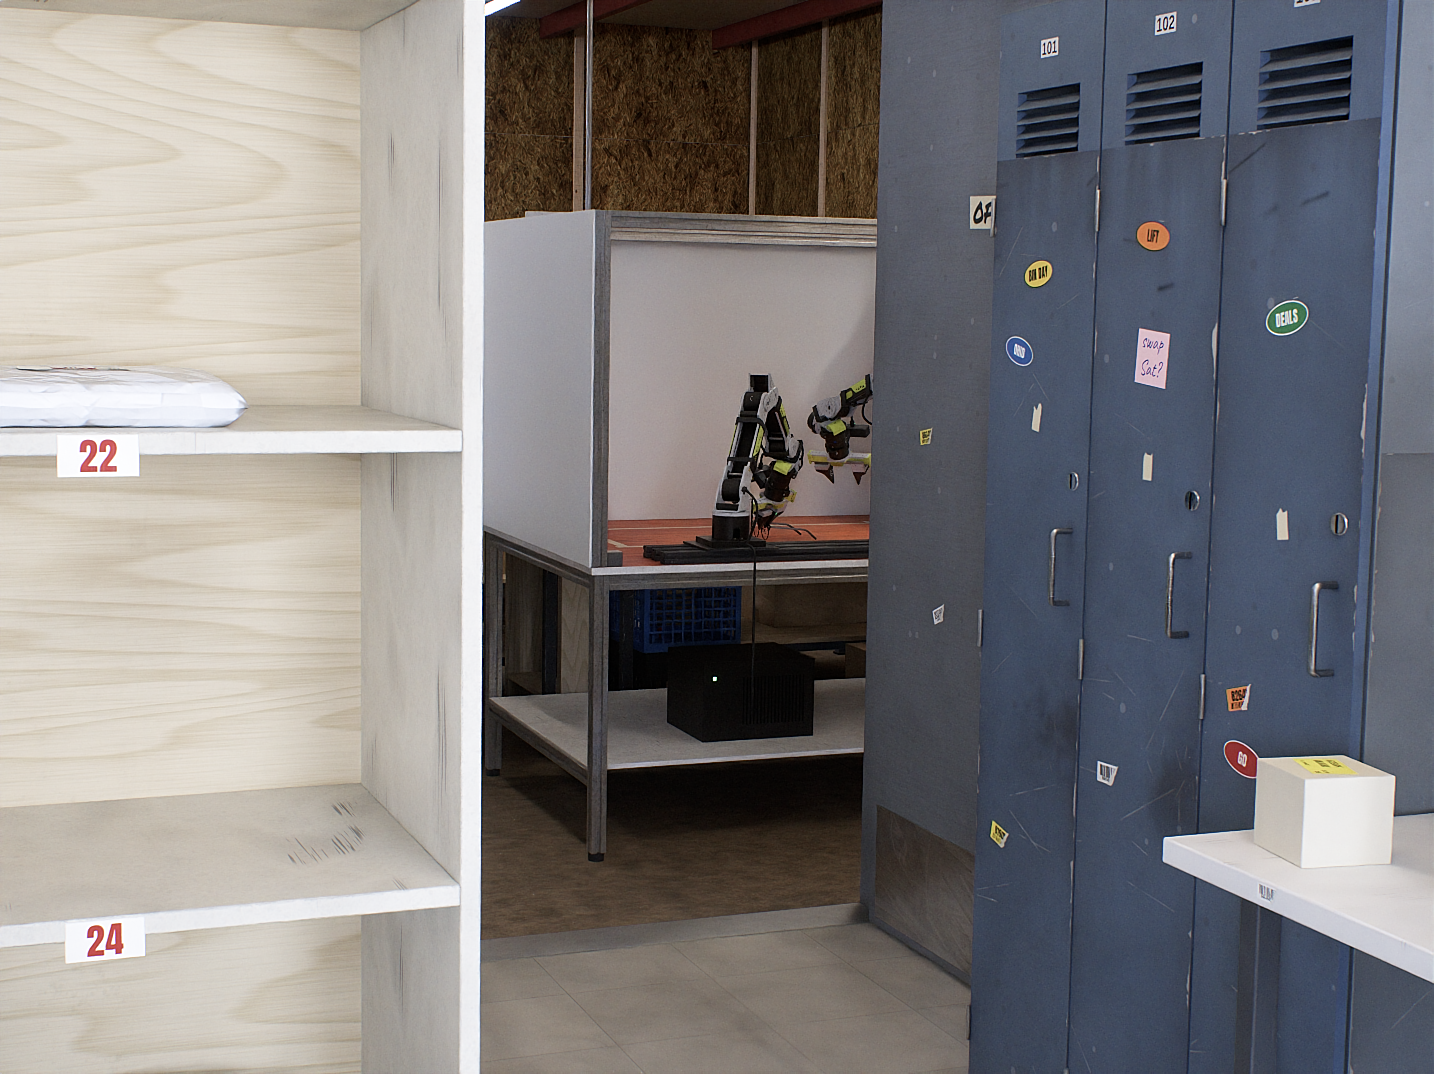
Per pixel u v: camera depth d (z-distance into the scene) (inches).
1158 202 114.56
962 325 164.16
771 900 189.61
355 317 80.88
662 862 201.83
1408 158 98.08
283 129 79.11
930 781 171.11
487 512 232.02
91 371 67.45
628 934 178.16
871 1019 158.39
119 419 64.67
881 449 178.04
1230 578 109.24
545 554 212.05
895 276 174.80
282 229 79.50
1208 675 111.27
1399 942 80.56
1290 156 103.78
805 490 249.28
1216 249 109.69
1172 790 114.65
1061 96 124.52
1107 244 119.41
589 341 196.00
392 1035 78.70
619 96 548.30
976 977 136.05
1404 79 97.51
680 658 219.00
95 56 76.36
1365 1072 103.00
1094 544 121.46
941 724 169.07
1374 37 97.78
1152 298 115.32
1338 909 84.30
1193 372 111.88
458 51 66.36
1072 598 123.86
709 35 555.67
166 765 80.05
